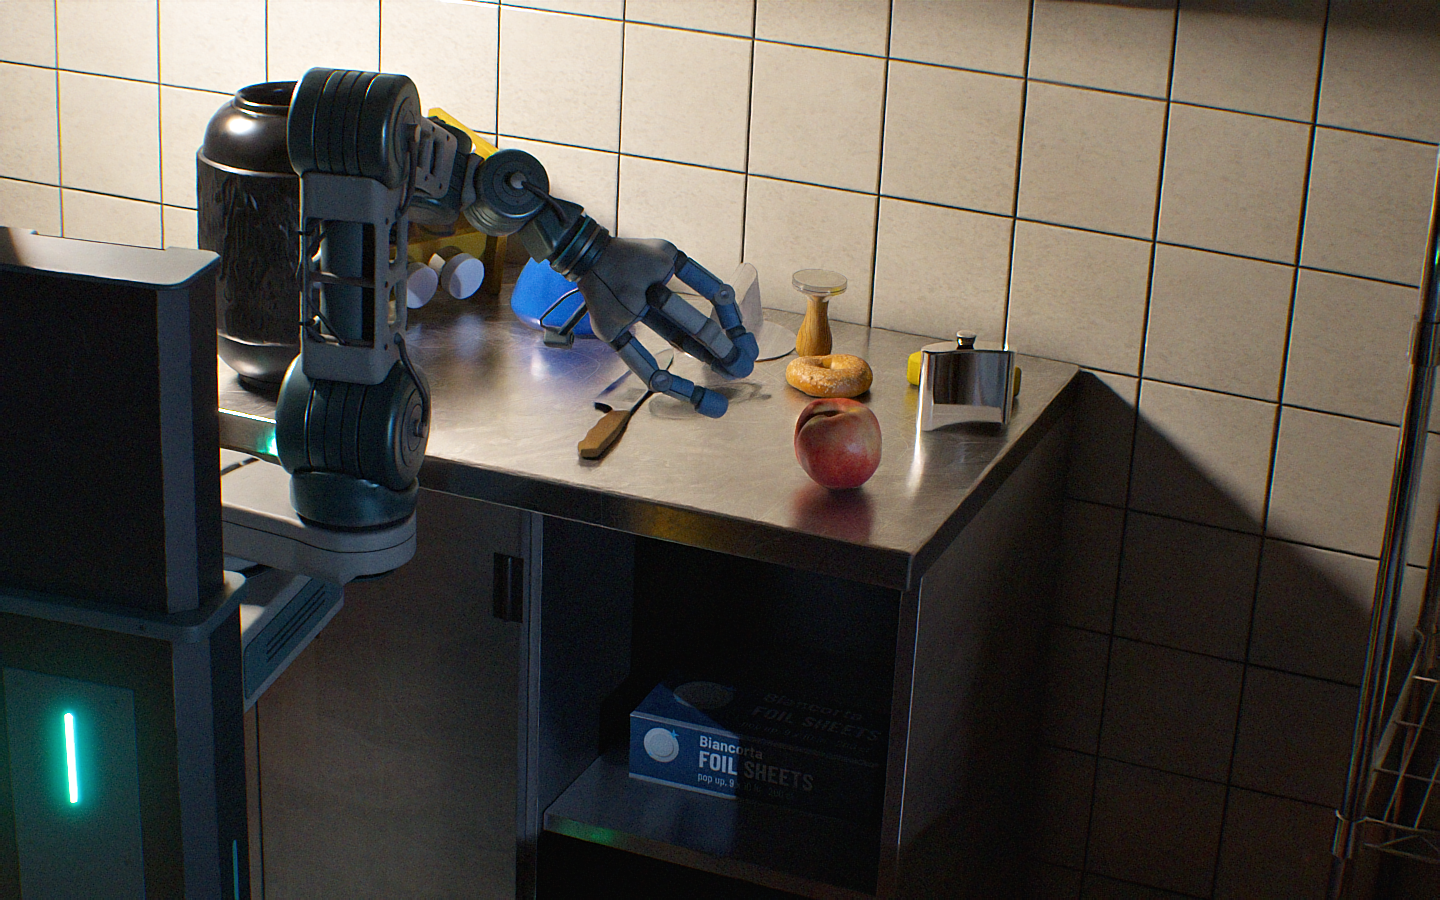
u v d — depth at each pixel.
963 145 2.905
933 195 2.938
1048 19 2.819
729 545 2.526
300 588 2.465
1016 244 2.921
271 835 2.905
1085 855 3.154
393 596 2.728
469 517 2.659
